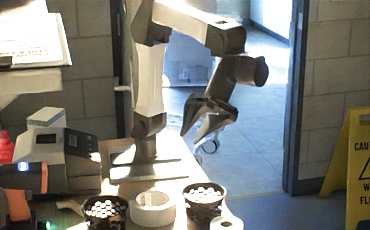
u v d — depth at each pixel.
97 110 2.786
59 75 0.647
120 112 2.816
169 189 1.476
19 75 0.636
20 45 0.743
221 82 1.276
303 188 3.264
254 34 7.088
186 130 1.292
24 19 0.902
